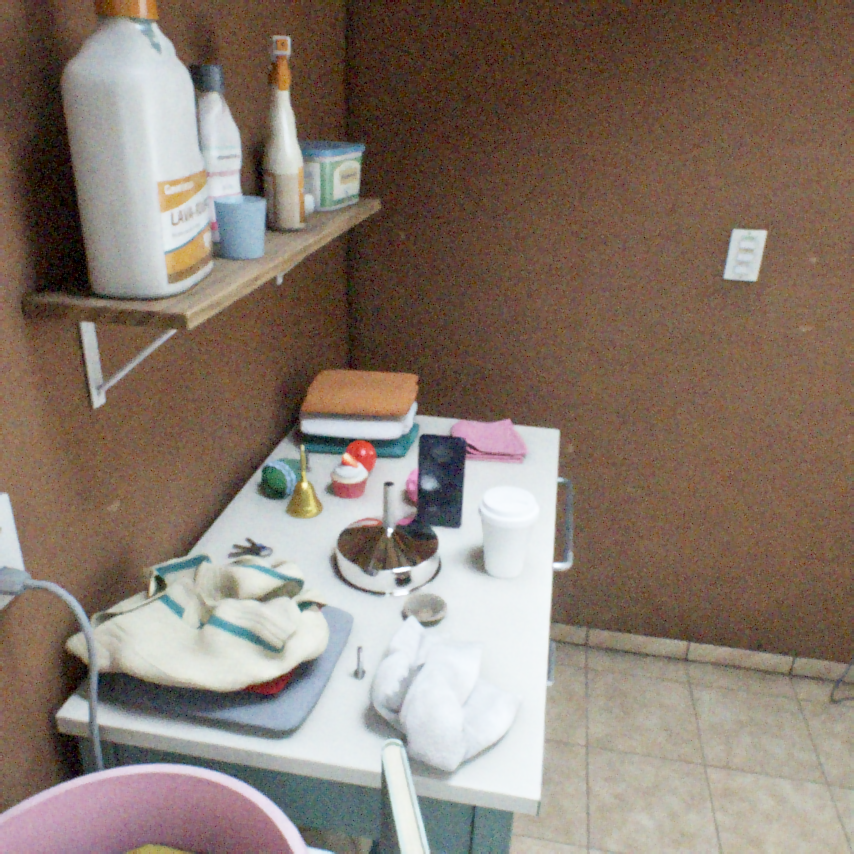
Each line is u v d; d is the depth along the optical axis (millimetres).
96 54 730
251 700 917
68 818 712
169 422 1145
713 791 1903
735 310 1901
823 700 2199
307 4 1535
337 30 1739
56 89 821
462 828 897
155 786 732
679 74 1717
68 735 968
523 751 887
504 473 1511
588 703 2159
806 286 1849
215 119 1024
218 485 1345
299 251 1083
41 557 877
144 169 754
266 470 1384
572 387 2054
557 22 1718
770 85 1695
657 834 1789
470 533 1308
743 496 2094
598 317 1967
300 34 1514
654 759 1987
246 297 1383
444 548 1263
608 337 1983
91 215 770
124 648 901
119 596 1055
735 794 1897
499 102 1805
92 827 723
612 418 2070
